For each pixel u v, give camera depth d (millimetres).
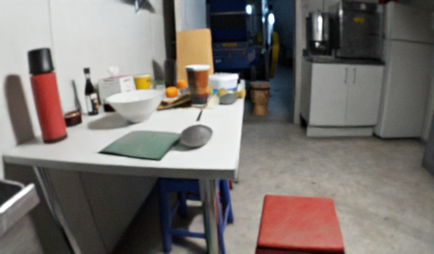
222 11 3880
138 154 492
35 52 493
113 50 1111
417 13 1813
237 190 1626
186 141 515
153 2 1583
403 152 1974
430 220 1085
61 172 753
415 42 1913
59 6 704
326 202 749
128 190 1266
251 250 1097
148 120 746
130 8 1253
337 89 2263
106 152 510
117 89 928
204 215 541
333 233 607
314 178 1708
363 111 2300
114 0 1075
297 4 2499
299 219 682
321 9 2490
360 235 1102
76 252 673
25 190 231
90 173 931
